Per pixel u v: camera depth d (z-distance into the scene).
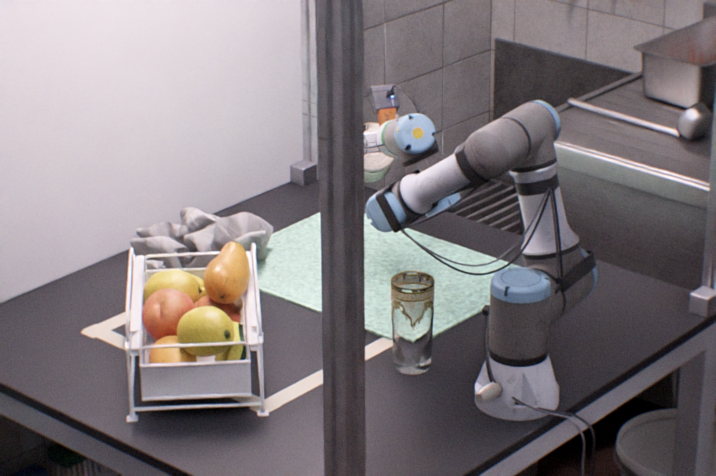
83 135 3.257
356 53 2.253
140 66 3.319
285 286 3.258
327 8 2.229
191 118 3.453
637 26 4.128
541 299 2.777
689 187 3.301
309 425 2.818
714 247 3.146
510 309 2.777
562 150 3.468
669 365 3.100
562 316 3.153
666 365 3.092
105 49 3.243
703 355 3.196
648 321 3.133
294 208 3.587
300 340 3.077
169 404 2.879
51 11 3.125
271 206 3.597
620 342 3.063
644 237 3.436
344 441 2.444
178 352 2.838
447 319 3.136
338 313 2.376
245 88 3.544
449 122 4.383
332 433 2.458
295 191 3.665
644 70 3.676
